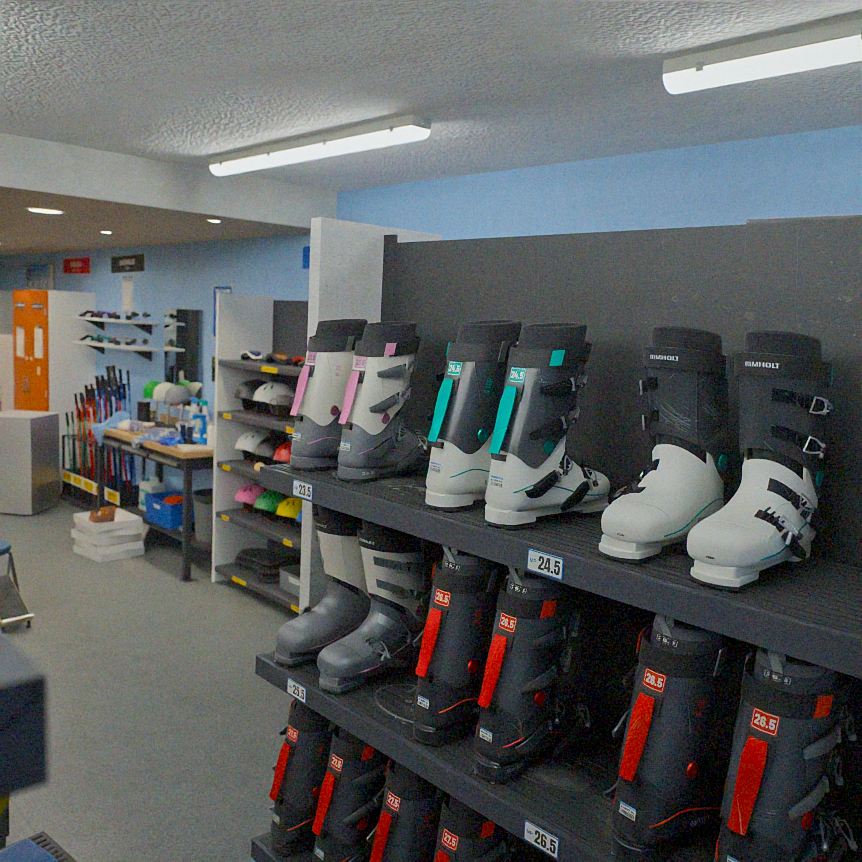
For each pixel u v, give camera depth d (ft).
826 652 3.288
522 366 4.579
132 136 12.723
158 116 11.320
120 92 10.158
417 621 6.159
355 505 5.412
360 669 5.797
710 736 4.113
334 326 6.007
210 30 7.760
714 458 4.313
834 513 4.301
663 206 11.876
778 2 6.466
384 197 16.203
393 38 7.728
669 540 4.229
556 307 5.519
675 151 11.697
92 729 12.150
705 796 4.190
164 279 23.005
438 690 5.096
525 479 4.562
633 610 5.211
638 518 4.002
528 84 8.973
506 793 4.655
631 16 6.901
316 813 5.990
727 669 4.107
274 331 19.153
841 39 6.793
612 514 4.093
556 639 4.717
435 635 5.076
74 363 26.242
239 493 18.672
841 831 3.923
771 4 6.511
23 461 23.902
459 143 12.067
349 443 5.662
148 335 23.896
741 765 3.686
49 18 7.653
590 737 5.253
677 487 4.219
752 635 3.506
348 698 5.734
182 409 21.882
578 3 6.683
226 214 15.655
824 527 4.122
